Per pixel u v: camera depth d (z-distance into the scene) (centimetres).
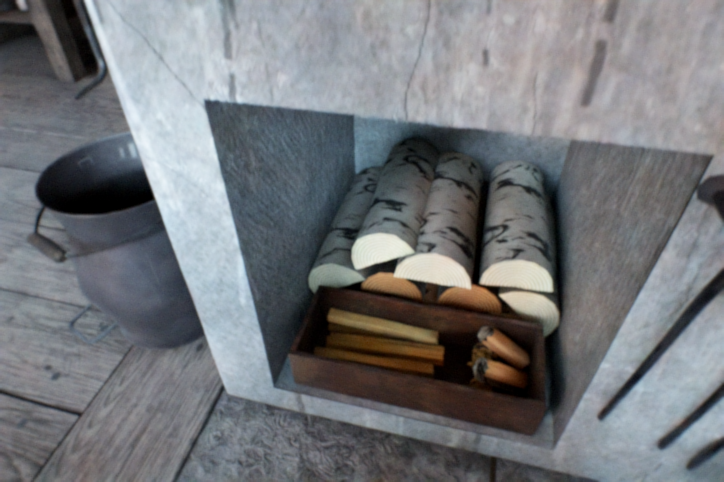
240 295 64.0
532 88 37.0
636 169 54.4
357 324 83.6
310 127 76.8
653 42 32.9
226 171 52.0
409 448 76.4
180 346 91.2
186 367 88.1
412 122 99.3
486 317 77.7
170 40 42.2
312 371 74.4
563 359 73.7
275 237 69.1
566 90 36.5
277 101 43.5
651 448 63.4
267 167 62.9
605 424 62.4
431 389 69.5
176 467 74.2
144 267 76.3
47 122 163.2
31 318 97.3
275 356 76.7
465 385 75.0
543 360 71.4
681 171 42.6
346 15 37.1
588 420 62.8
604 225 62.7
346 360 77.7
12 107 172.7
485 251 80.9
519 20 34.2
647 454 64.5
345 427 79.1
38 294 102.3
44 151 148.4
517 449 71.9
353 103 41.7
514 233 79.1
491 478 73.6
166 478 73.0
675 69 33.6
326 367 72.7
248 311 66.0
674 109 35.4
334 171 94.8
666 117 35.9
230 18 39.6
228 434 78.5
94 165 85.0
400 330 81.7
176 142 49.6
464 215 84.4
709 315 46.7
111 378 86.4
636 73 34.5
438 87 38.9
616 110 36.5
